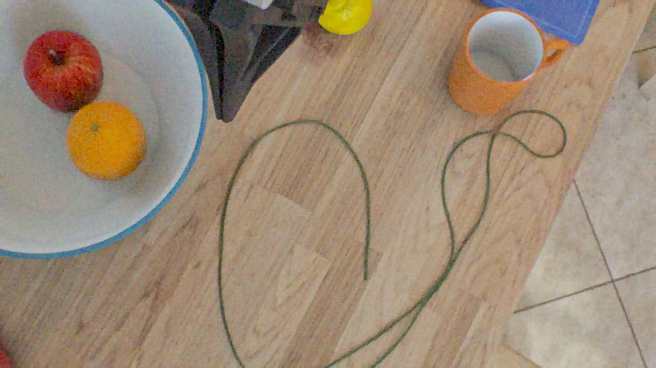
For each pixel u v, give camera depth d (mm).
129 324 753
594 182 1629
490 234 800
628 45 864
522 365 1072
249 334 759
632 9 875
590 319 1558
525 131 831
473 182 813
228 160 800
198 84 735
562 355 1537
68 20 793
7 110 784
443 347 769
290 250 782
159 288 764
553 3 863
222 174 796
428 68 840
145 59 795
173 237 777
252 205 790
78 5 783
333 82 829
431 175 811
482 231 801
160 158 775
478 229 801
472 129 827
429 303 779
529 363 1073
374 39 844
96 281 761
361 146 814
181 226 780
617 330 1557
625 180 1635
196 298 764
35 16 784
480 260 793
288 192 796
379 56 840
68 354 743
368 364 760
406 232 795
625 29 869
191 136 739
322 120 818
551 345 1540
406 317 774
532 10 859
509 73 839
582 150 830
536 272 1574
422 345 768
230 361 752
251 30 420
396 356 764
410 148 817
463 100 809
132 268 767
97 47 804
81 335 748
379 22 850
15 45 789
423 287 782
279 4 387
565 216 1607
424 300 779
